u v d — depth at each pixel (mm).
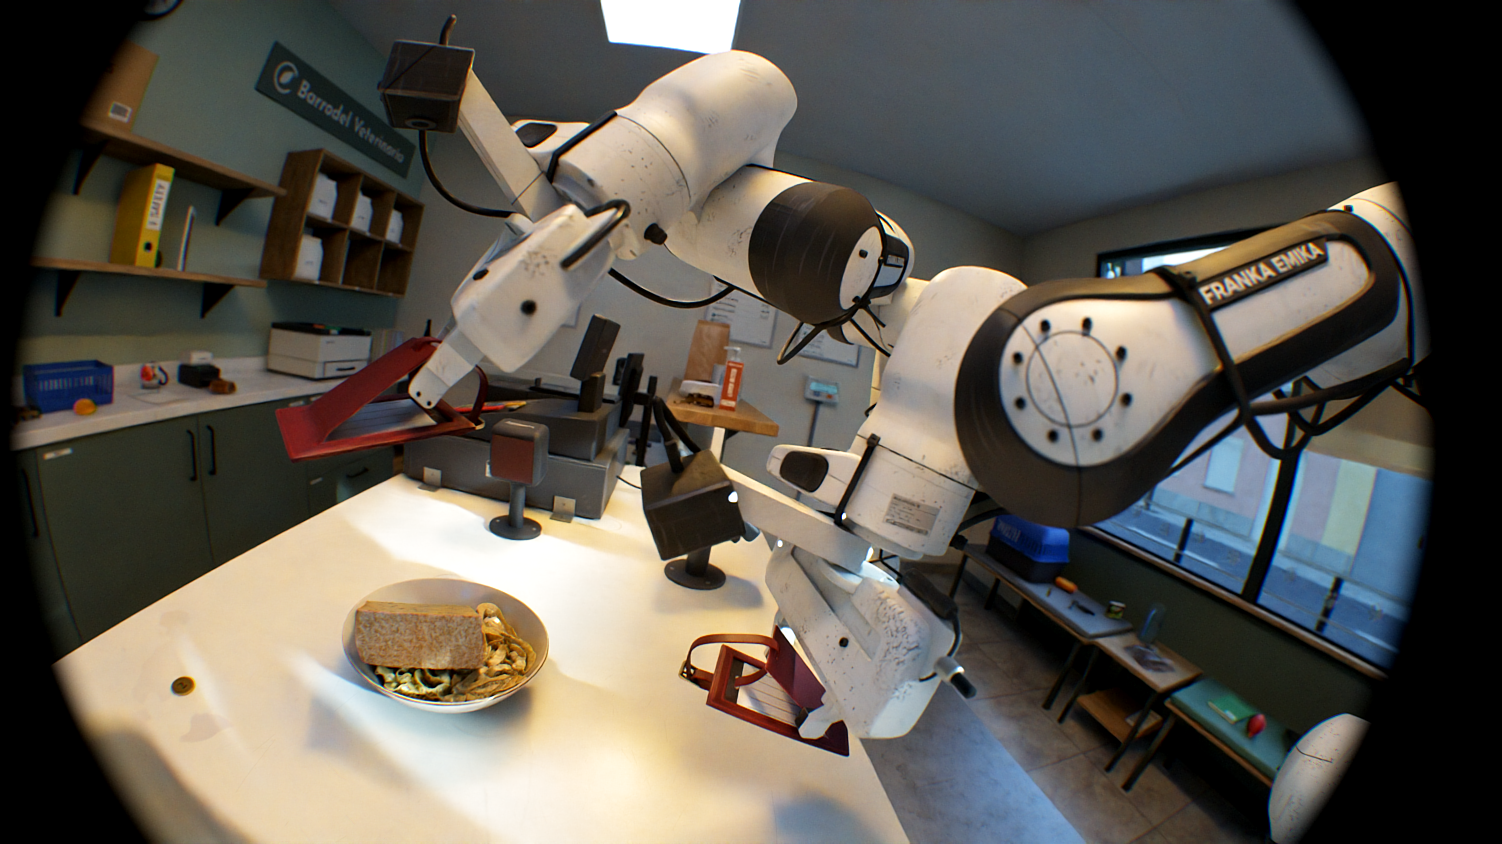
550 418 812
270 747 176
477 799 228
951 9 1083
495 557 605
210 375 986
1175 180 1387
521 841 206
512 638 386
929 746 566
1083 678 1418
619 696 394
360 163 1801
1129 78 983
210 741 144
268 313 1448
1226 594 1095
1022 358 142
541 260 172
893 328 617
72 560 337
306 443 169
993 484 162
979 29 1131
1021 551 2117
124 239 536
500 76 1978
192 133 708
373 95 1659
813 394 2888
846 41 1461
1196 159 1156
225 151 901
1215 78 706
